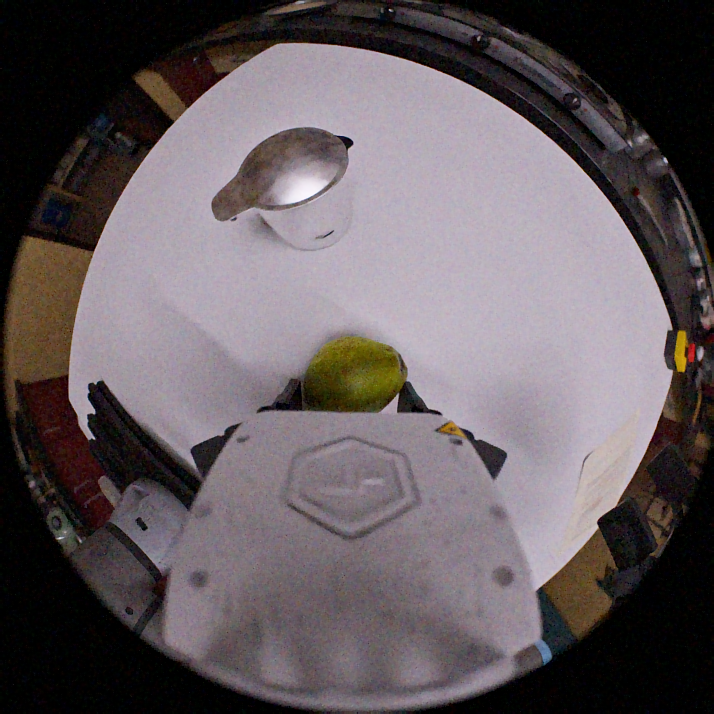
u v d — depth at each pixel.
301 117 0.175
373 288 0.197
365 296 0.197
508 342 0.202
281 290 0.196
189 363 0.201
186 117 0.165
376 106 0.174
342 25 0.138
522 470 0.216
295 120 0.176
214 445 0.095
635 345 0.204
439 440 0.080
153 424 0.208
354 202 0.189
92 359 0.199
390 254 0.194
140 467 0.176
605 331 0.201
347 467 0.065
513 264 0.195
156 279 0.192
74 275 0.556
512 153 0.180
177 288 0.194
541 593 0.950
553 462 0.217
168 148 0.171
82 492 0.388
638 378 0.209
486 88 0.191
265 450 0.070
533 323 0.200
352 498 0.055
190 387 0.204
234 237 0.190
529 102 0.167
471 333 0.201
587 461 0.218
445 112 0.175
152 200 0.181
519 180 0.184
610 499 0.234
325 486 0.057
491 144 0.179
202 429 0.208
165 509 0.155
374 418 0.094
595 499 0.230
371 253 0.194
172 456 0.212
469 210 0.189
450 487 0.058
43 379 0.471
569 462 0.218
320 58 0.158
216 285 0.194
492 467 0.090
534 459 0.215
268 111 0.172
